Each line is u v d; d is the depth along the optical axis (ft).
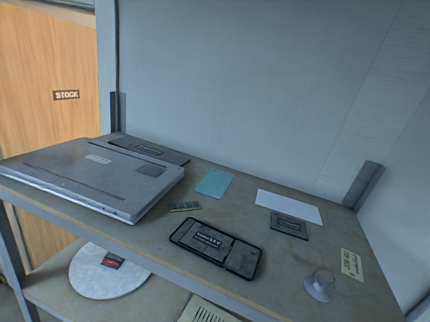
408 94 1.485
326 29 1.504
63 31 4.627
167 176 1.620
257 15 1.611
